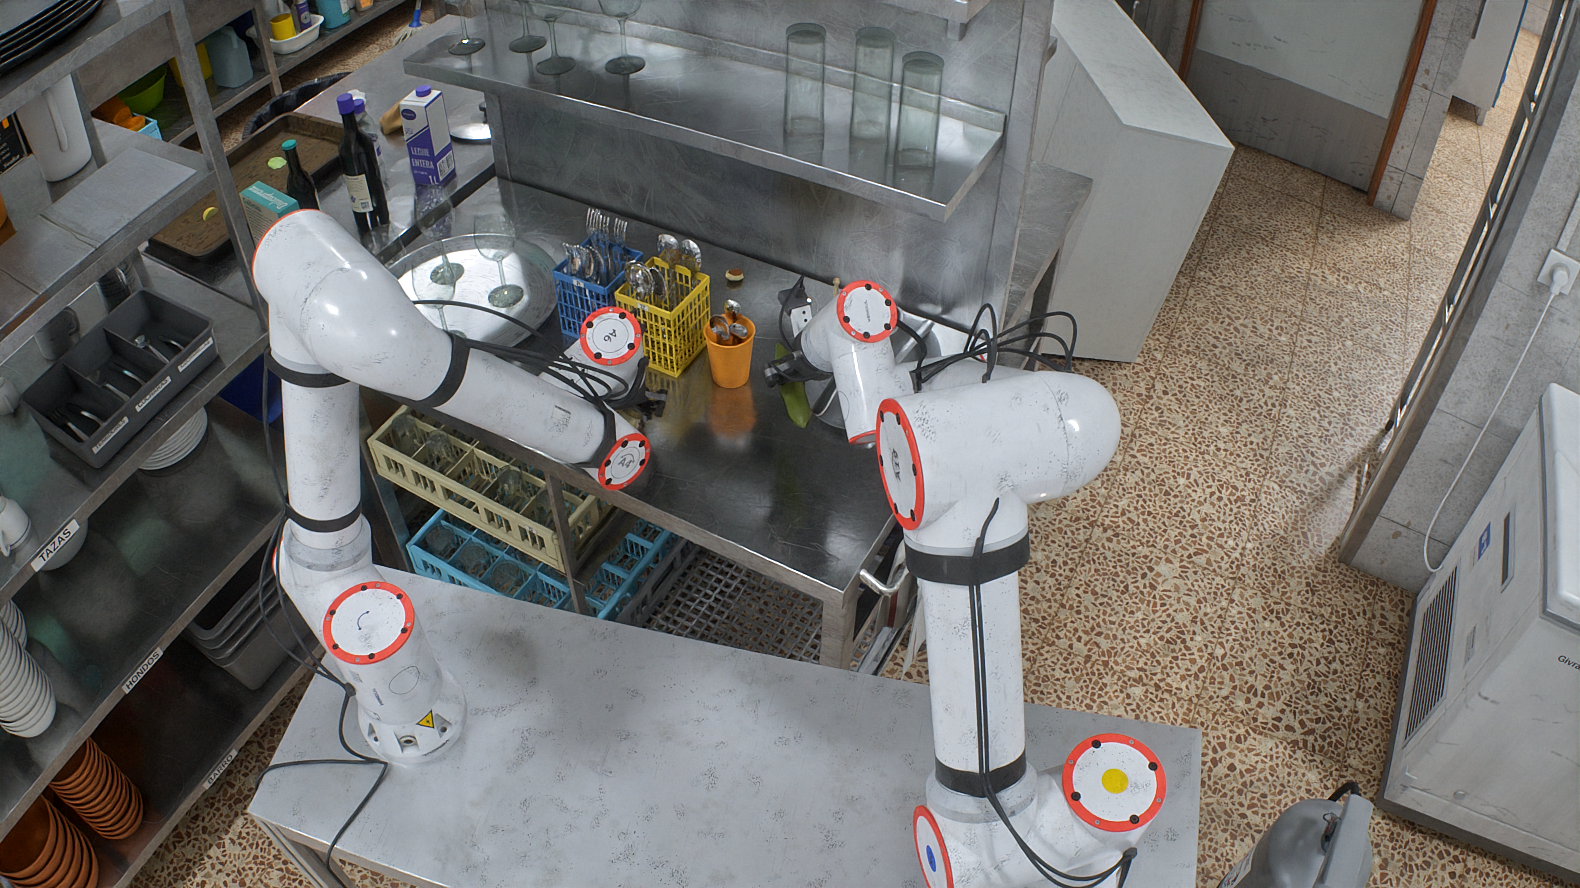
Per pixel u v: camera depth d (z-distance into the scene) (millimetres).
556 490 1810
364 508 2299
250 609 1972
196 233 2113
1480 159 4204
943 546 938
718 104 1621
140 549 1882
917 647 1839
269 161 2287
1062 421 926
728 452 1671
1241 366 3126
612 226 2081
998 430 916
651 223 2095
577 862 1216
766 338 1852
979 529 927
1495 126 4481
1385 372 3126
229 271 2014
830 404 1726
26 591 1796
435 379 1033
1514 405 2042
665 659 1418
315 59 4618
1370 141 3722
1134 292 2929
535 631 1444
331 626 1188
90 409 1634
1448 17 3144
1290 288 3409
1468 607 1972
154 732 2015
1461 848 2012
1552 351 1906
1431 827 2012
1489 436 2128
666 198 2030
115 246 1396
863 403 1320
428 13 4906
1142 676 2389
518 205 2138
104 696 1648
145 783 1929
